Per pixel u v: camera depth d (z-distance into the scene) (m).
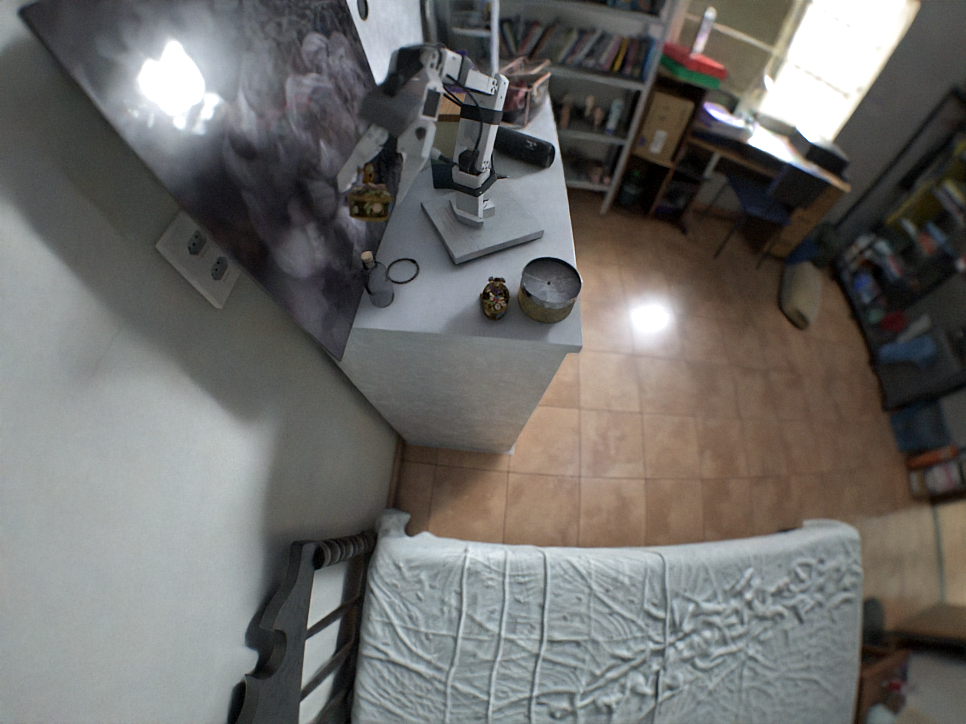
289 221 0.329
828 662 0.504
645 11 0.940
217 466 0.363
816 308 1.577
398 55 0.241
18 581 0.093
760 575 0.695
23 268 0.115
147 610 0.215
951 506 0.947
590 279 1.809
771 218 1.527
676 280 1.816
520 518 1.274
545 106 0.837
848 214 1.610
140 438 0.244
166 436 0.280
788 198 1.320
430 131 0.286
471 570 0.770
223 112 0.210
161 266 0.256
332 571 0.728
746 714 0.494
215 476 0.358
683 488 1.291
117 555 0.196
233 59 0.199
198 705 0.236
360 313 0.496
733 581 0.700
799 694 0.480
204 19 0.152
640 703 0.573
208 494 0.343
